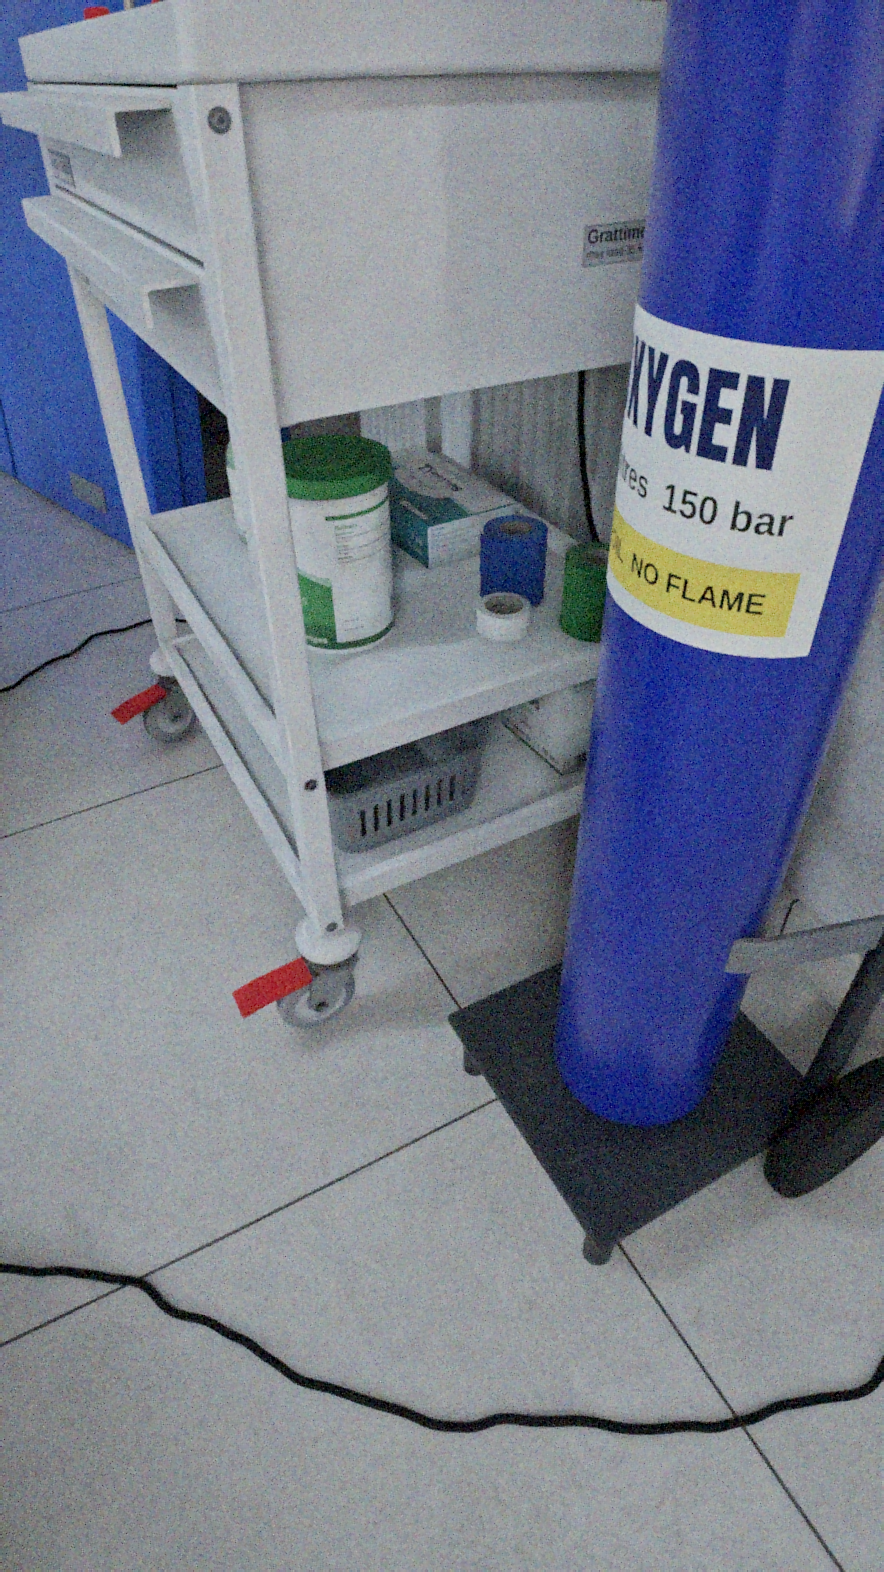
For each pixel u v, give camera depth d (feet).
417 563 3.216
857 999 2.067
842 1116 2.162
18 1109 2.694
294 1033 2.901
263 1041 2.879
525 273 1.852
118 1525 1.899
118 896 3.365
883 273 1.032
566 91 1.670
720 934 1.833
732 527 1.271
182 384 4.946
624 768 1.663
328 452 2.543
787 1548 1.851
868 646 2.384
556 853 3.513
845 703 2.521
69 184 2.418
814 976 2.971
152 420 4.851
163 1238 2.399
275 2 1.305
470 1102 2.707
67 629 4.867
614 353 2.073
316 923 2.613
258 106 1.447
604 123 1.742
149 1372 2.144
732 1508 1.913
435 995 3.010
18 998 3.010
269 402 1.669
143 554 3.518
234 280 1.515
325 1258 2.359
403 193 1.642
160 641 3.778
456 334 1.859
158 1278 2.318
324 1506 1.932
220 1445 2.025
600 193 1.826
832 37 0.896
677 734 1.532
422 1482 1.967
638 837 1.722
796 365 1.111
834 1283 2.281
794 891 2.977
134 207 1.862
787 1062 2.518
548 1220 2.430
